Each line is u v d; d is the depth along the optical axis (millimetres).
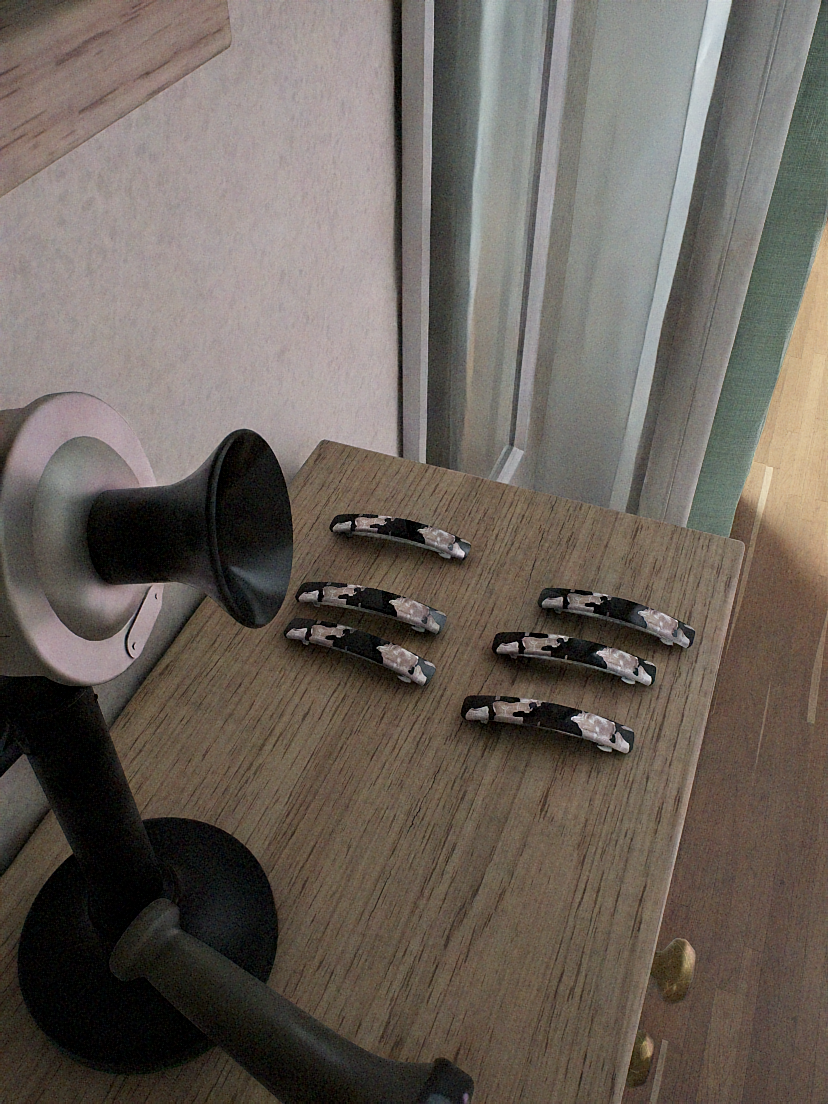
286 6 523
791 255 1177
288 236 592
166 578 245
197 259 505
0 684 293
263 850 463
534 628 559
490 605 571
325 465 662
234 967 366
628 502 1546
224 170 507
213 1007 353
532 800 481
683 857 1328
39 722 297
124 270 450
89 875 366
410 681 526
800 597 1661
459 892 447
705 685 529
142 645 274
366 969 423
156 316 483
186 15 199
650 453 1362
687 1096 1120
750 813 1374
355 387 758
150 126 441
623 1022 407
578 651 526
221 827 472
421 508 631
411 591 580
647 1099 1118
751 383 1307
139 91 191
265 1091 389
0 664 243
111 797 337
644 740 505
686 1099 1117
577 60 1159
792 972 1218
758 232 1112
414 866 457
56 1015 395
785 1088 1124
